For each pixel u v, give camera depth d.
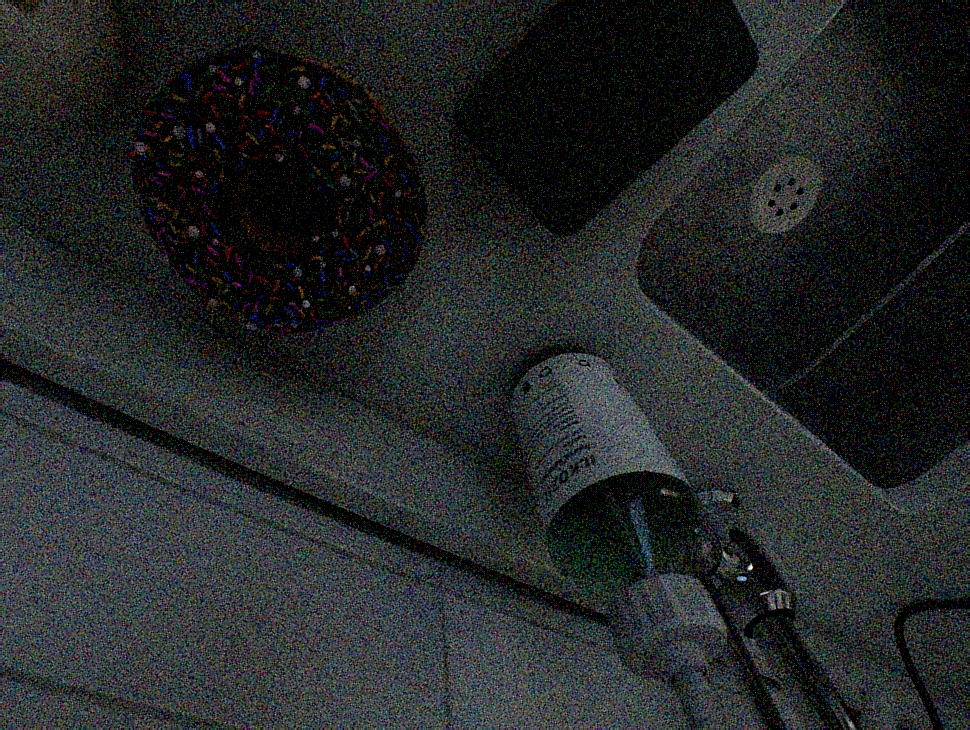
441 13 0.175
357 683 0.170
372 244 0.173
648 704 0.256
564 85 0.162
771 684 0.374
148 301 0.214
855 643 0.458
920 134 0.382
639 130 0.171
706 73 0.163
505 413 0.273
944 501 0.354
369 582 0.206
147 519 0.167
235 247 0.173
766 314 0.462
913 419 0.400
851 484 0.330
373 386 0.257
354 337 0.241
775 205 0.406
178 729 0.129
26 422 0.164
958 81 0.362
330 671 0.168
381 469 0.229
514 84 0.161
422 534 0.231
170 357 0.198
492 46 0.181
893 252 0.438
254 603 0.169
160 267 0.215
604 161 0.176
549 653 0.240
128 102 0.181
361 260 0.176
